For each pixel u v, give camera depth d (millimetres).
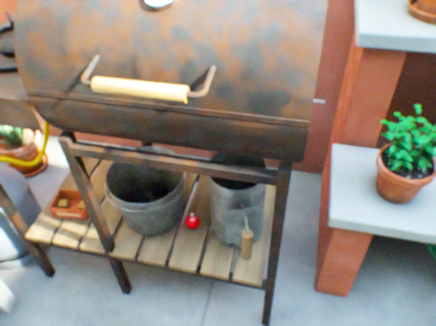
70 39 660
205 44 611
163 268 1101
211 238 1128
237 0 605
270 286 1022
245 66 604
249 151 728
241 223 976
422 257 1337
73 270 1360
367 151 1124
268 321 1168
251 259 1074
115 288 1305
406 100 1305
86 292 1299
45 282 1332
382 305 1224
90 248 1122
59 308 1263
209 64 616
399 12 956
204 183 1282
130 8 637
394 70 959
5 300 1224
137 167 1194
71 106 728
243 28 596
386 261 1332
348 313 1210
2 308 1225
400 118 907
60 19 660
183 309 1243
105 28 644
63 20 659
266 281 1009
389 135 900
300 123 625
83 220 1195
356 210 975
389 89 997
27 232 1177
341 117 1195
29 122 792
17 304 1279
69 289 1309
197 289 1289
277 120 632
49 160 1766
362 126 1094
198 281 1310
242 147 714
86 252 1149
